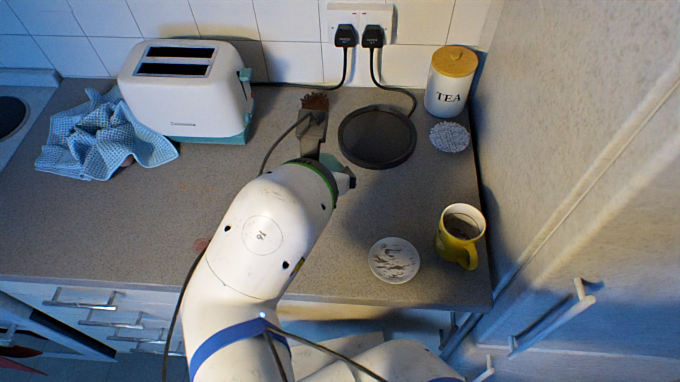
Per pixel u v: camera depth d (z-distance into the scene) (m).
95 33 1.031
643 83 0.402
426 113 1.038
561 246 0.551
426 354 0.563
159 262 0.828
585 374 1.065
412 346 0.588
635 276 0.572
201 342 0.409
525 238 0.675
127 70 0.876
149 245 0.850
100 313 1.081
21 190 0.938
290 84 1.100
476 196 0.894
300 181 0.455
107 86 1.128
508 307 0.737
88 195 0.925
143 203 0.909
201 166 0.962
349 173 0.701
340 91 1.091
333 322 0.985
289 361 0.419
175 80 0.854
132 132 1.010
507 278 0.763
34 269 0.827
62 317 1.146
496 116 0.861
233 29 0.990
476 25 0.932
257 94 1.094
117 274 0.816
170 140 0.996
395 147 0.957
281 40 1.005
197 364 0.396
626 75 0.429
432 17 0.924
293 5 0.926
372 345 0.821
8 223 0.889
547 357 0.957
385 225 0.861
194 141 0.992
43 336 1.232
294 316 0.970
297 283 0.794
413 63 1.030
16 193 0.934
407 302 0.771
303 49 1.022
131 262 0.829
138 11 0.970
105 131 0.951
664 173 0.388
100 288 0.911
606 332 0.778
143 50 0.913
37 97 1.138
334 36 0.950
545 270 0.598
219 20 0.973
